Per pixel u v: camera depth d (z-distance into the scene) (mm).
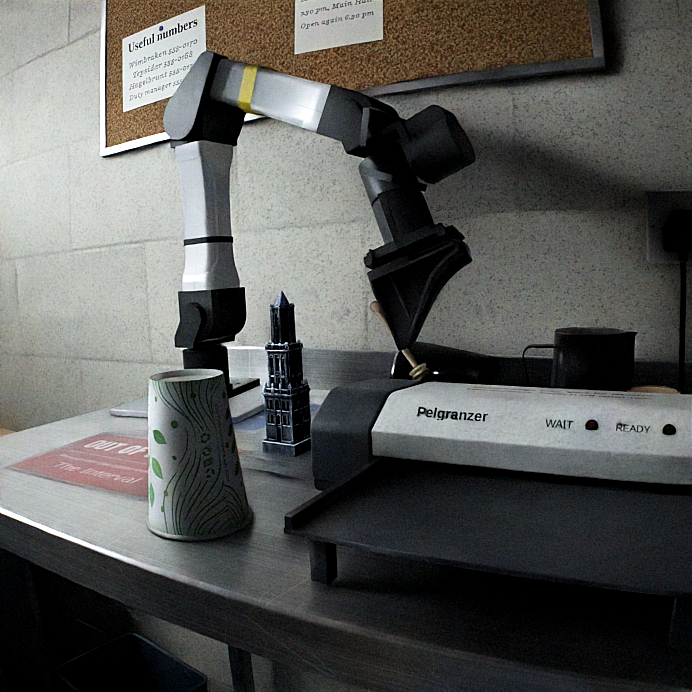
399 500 384
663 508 335
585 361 581
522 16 708
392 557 377
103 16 1065
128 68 1048
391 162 634
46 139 1211
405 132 616
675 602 249
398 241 610
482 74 744
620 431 381
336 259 905
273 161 935
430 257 612
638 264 700
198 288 789
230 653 1059
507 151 760
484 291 803
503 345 800
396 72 804
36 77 1211
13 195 1295
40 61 1199
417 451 439
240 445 643
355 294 898
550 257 753
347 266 898
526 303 777
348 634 300
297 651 319
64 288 1233
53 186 1214
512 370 782
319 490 489
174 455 408
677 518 319
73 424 752
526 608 305
